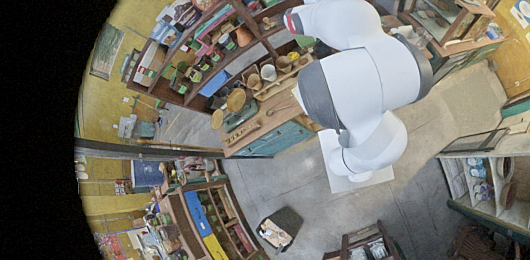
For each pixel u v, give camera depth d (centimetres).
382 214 151.9
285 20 34.3
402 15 81.1
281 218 133.5
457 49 71.4
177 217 79.4
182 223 81.6
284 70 74.5
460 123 146.7
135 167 52.6
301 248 159.3
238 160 183.0
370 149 20.0
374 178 79.3
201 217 105.5
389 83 15.8
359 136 21.6
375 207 154.0
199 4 23.7
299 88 17.8
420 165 151.6
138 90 26.1
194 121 207.4
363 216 154.7
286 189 169.8
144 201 145.8
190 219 90.5
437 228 137.3
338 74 15.9
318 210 162.3
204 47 177.2
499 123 131.7
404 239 143.3
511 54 71.5
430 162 149.9
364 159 22.8
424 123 155.5
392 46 15.3
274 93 90.1
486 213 69.1
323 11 14.7
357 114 18.6
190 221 90.4
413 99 18.6
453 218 134.6
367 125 20.5
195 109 72.9
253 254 143.1
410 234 143.0
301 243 160.1
